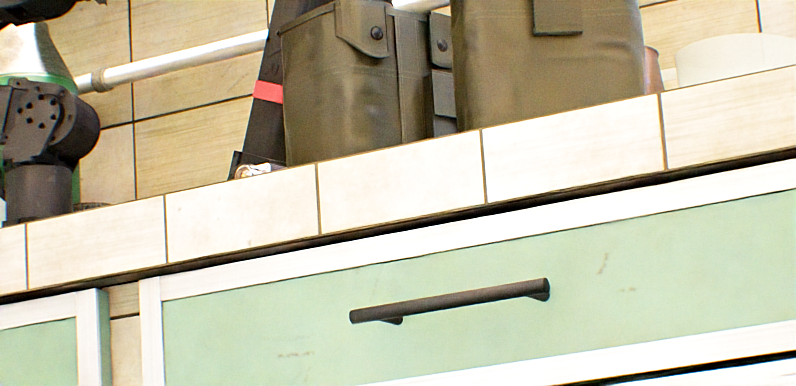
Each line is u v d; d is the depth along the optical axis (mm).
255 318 1761
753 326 1546
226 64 2546
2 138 1924
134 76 2526
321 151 1878
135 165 2589
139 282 1822
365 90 1881
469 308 1666
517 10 1765
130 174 2589
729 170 1601
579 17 1762
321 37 1897
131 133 2599
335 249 1731
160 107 2584
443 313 1676
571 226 1631
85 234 1838
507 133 1653
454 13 1810
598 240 1622
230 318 1773
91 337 1837
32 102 1912
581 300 1620
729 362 1569
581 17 1762
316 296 1736
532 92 1752
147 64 2517
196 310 1791
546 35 1765
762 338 1541
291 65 1927
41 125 1910
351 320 1666
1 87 1939
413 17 1932
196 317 1790
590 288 1618
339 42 1887
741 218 1568
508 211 1687
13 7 1957
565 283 1629
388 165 1701
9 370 1879
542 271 1640
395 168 1697
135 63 2529
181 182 2550
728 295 1563
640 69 1768
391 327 1697
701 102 1578
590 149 1616
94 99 2636
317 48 1901
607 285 1612
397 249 1703
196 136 2550
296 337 1739
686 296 1579
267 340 1752
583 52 1766
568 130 1627
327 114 1881
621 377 1605
